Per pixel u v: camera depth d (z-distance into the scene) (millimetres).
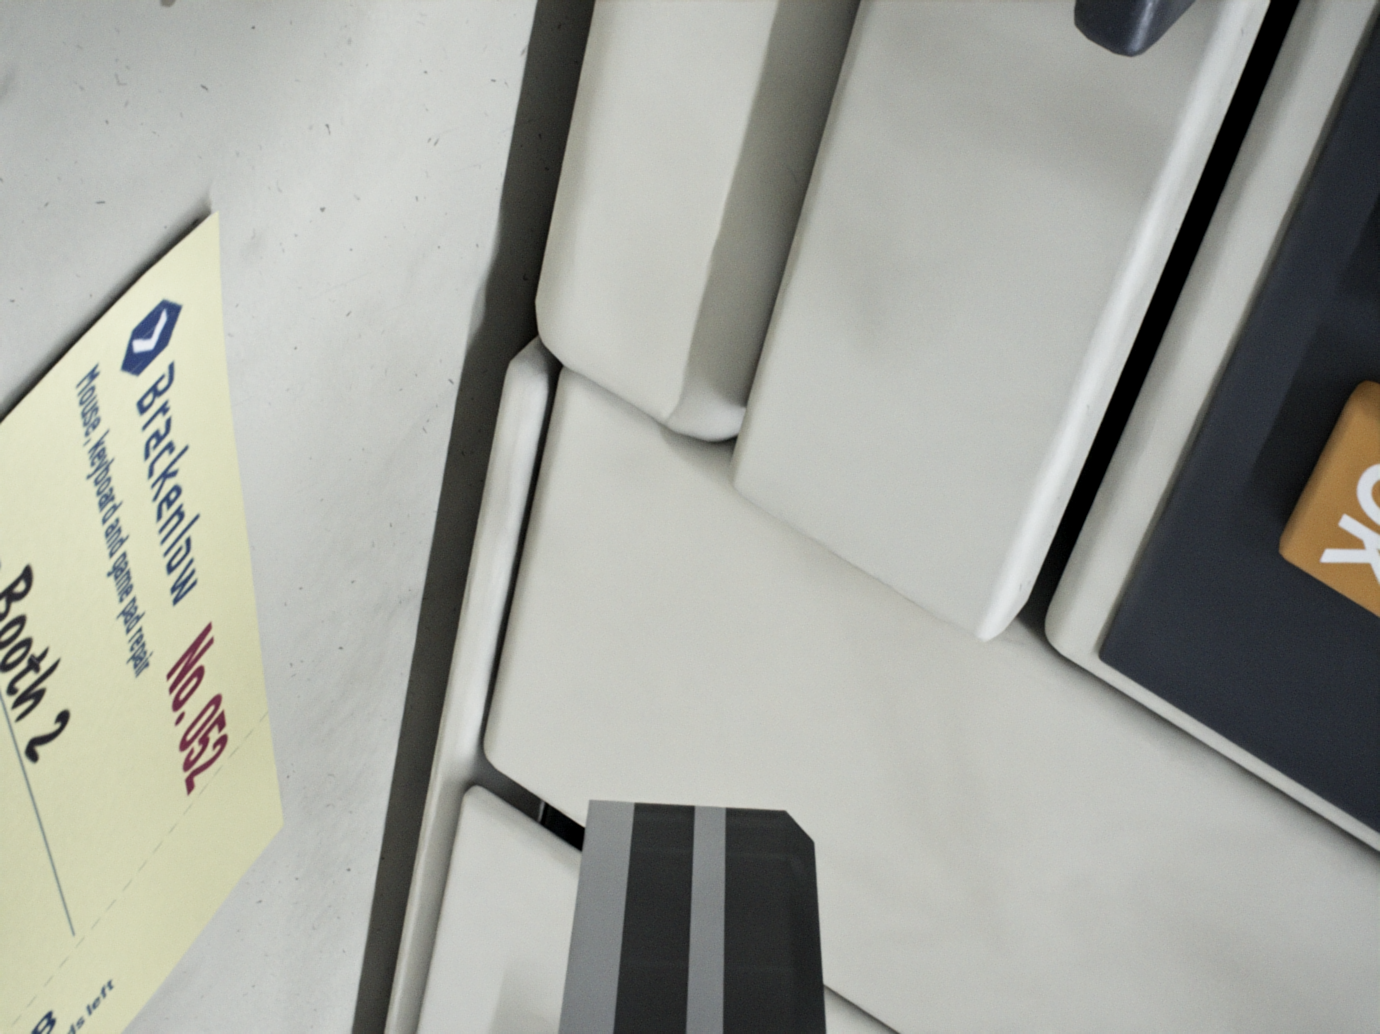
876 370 229
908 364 227
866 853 275
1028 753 254
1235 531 224
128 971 278
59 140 186
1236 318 212
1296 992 252
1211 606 230
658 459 258
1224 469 221
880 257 222
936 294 221
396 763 321
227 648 258
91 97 187
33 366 200
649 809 192
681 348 248
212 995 308
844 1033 295
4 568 210
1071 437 222
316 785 301
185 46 194
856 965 287
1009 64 204
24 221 188
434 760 308
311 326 238
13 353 196
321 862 316
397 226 242
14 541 209
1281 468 217
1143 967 262
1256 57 305
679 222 239
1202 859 249
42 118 183
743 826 190
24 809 236
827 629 259
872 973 286
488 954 320
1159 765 245
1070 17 198
